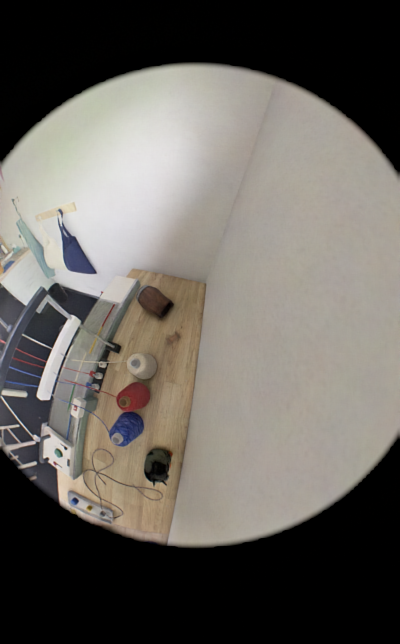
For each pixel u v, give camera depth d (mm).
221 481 62
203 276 844
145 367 337
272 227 142
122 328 527
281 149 78
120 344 481
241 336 189
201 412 265
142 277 750
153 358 452
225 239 482
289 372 79
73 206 383
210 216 499
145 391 354
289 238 106
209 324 459
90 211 452
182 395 416
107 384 365
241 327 197
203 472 108
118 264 828
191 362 508
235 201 400
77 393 264
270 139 94
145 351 493
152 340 530
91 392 304
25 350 581
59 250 648
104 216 497
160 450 247
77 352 352
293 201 91
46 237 469
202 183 371
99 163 234
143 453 231
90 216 480
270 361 108
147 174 335
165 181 369
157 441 279
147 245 676
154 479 126
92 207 434
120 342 486
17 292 480
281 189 110
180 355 517
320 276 66
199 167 311
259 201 185
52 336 877
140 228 579
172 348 529
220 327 315
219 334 309
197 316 659
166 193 418
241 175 313
